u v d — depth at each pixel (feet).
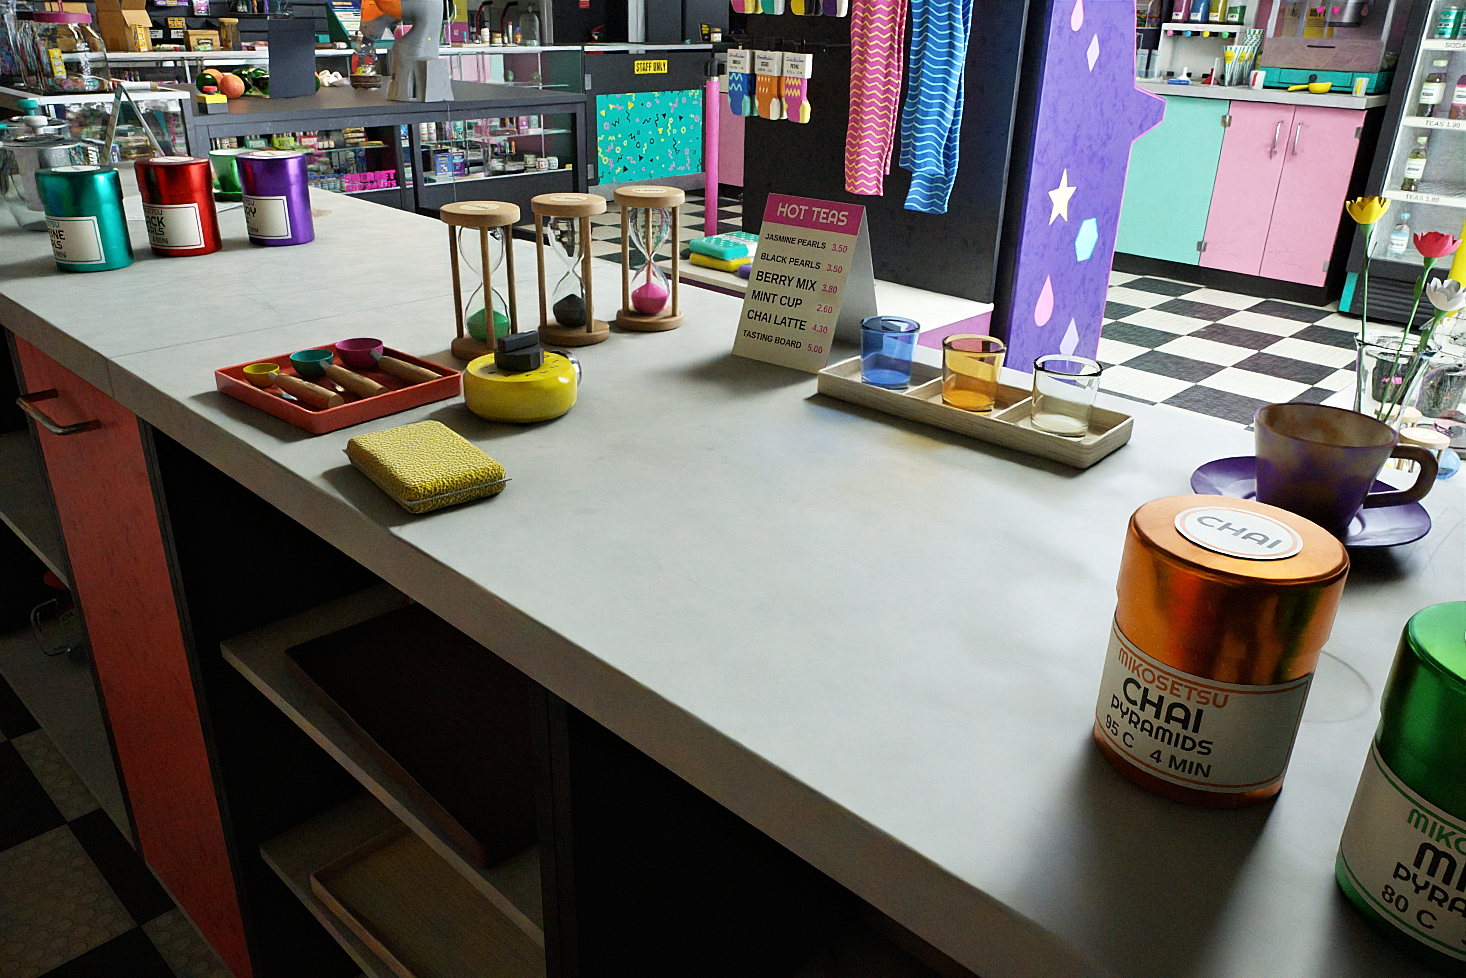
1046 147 10.154
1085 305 11.699
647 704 1.735
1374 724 1.685
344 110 12.670
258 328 3.496
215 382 3.012
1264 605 1.358
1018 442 2.664
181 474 3.384
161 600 3.724
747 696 1.715
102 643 4.504
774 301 3.279
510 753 3.121
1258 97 15.955
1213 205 16.931
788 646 1.850
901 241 11.105
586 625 1.897
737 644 1.852
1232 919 1.317
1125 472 2.575
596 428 2.758
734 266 11.529
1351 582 2.103
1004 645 1.868
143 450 3.392
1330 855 1.421
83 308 3.663
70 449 3.998
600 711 1.839
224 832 3.995
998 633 1.904
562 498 2.371
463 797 2.946
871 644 1.862
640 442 2.679
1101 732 1.590
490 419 2.757
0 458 6.156
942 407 2.777
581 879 2.225
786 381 3.131
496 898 2.675
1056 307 11.241
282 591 3.753
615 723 1.816
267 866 4.048
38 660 6.572
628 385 3.068
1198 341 14.625
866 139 10.265
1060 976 1.292
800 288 3.232
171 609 3.671
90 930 5.122
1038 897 1.342
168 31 20.121
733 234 12.110
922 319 10.052
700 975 2.671
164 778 4.412
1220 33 17.727
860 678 1.767
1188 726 1.456
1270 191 16.313
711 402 2.955
